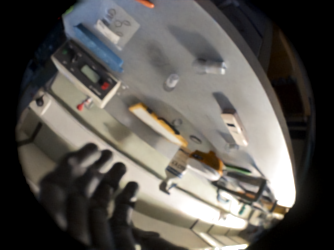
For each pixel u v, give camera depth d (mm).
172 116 443
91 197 76
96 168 79
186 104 325
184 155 671
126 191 96
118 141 656
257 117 207
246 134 262
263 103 174
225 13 177
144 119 626
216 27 126
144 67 291
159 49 215
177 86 283
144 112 529
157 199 741
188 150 679
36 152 426
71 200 52
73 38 349
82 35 270
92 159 67
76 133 537
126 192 95
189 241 606
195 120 368
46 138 501
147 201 716
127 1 147
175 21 149
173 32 168
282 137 196
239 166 458
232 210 1058
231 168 496
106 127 632
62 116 508
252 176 462
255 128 233
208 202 912
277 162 268
